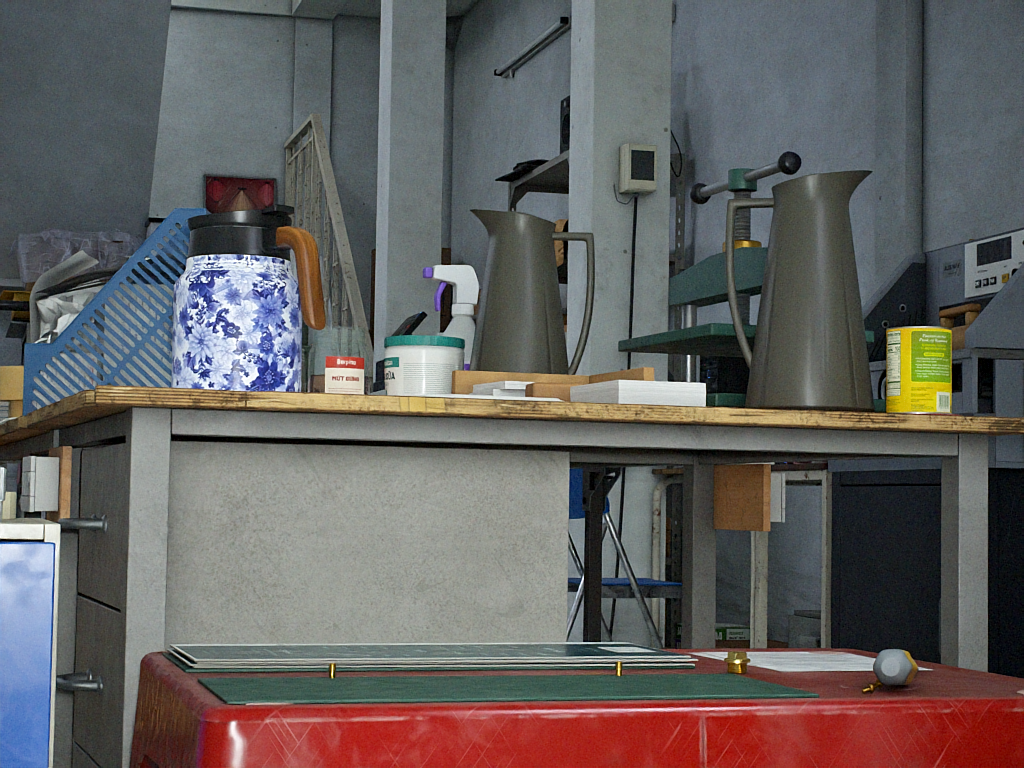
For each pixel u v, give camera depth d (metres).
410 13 8.675
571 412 2.060
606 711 1.389
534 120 10.000
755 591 4.998
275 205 2.116
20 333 10.426
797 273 2.307
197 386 2.101
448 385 2.737
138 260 2.819
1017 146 5.356
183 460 2.005
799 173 6.765
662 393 2.125
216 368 2.096
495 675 1.621
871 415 2.179
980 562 2.262
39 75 9.283
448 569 2.094
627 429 2.124
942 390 2.254
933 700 1.465
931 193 5.828
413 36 8.673
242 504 2.023
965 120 5.642
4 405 3.620
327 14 11.398
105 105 9.461
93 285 2.874
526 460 2.130
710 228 7.564
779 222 2.338
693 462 2.959
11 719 1.427
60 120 9.471
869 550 4.181
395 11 8.657
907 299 4.429
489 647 1.786
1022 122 5.335
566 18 9.387
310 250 2.088
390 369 2.748
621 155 5.779
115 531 2.048
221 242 2.121
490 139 10.842
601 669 1.698
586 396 2.198
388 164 8.615
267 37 11.434
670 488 7.897
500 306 2.650
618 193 5.794
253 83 11.396
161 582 1.947
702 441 2.153
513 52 10.436
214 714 1.320
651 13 5.855
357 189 11.532
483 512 2.111
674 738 1.400
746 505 2.856
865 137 6.273
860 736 1.440
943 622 2.279
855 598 4.238
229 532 2.017
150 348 2.841
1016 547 3.760
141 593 1.939
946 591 2.275
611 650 1.775
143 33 9.234
